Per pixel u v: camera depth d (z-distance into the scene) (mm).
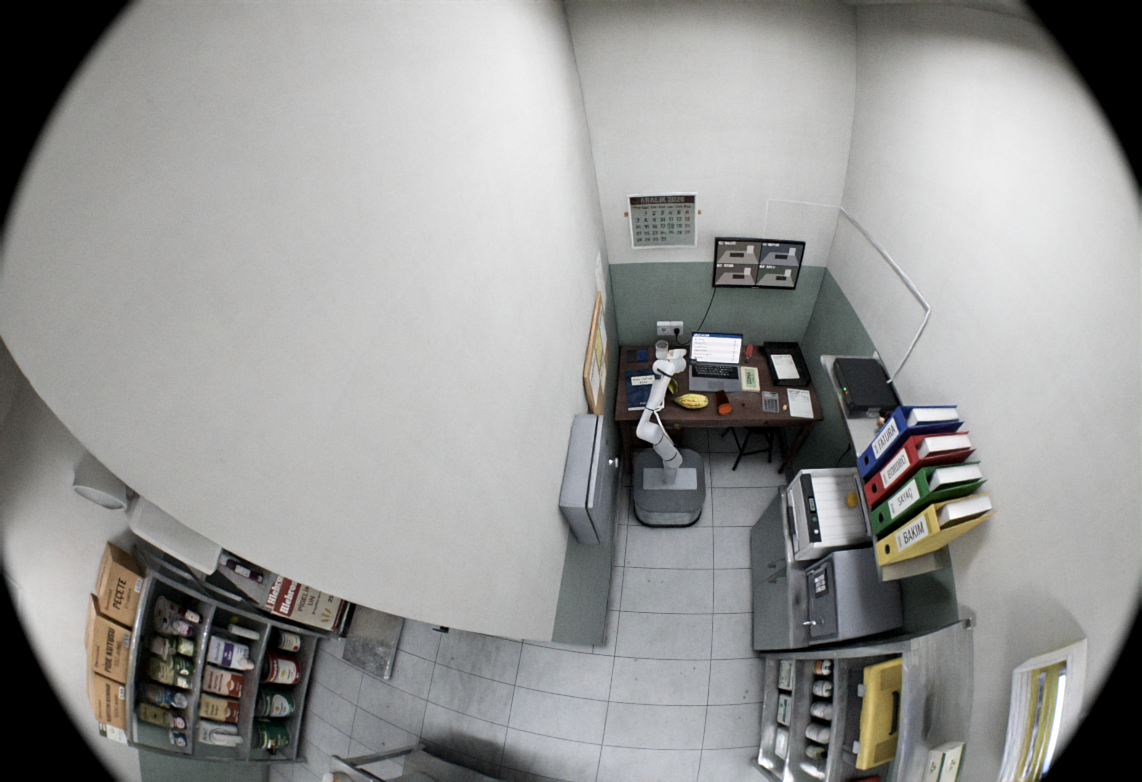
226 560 1145
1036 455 371
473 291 481
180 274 111
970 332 651
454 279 430
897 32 438
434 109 332
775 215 1538
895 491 819
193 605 1131
